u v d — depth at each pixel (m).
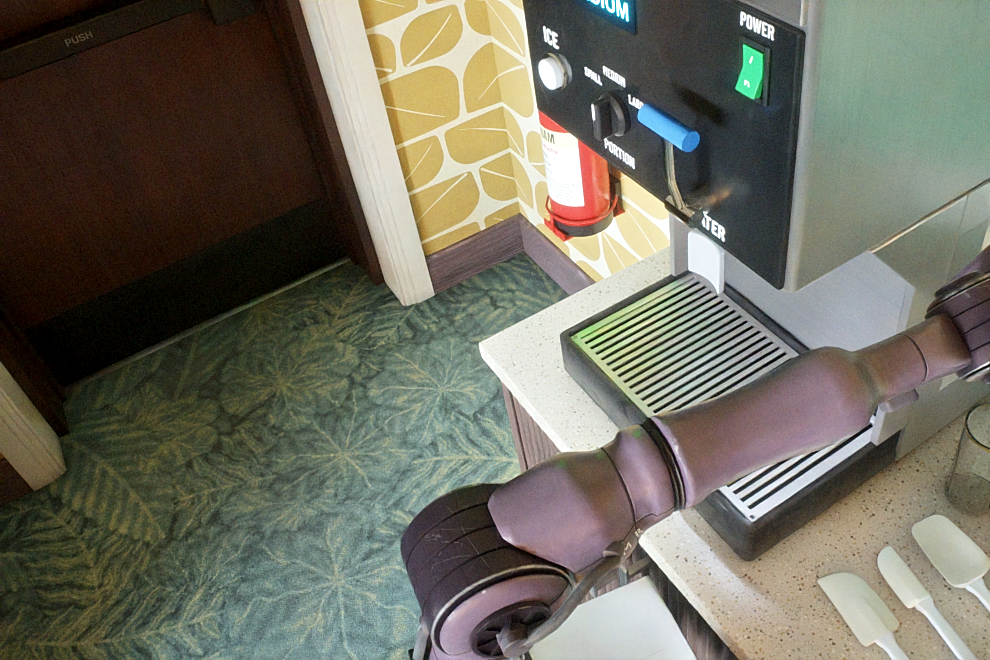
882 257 0.754
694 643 1.137
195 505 2.258
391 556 2.090
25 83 2.104
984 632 0.901
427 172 2.517
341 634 1.950
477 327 2.640
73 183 2.309
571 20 0.798
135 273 2.556
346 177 2.544
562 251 2.632
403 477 2.261
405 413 2.421
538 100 0.937
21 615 2.056
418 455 2.309
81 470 2.384
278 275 2.839
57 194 2.300
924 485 1.044
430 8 2.234
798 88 0.581
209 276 2.699
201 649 1.951
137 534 2.206
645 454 0.408
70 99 2.186
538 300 2.698
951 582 0.929
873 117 0.632
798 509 0.968
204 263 2.665
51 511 2.287
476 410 2.402
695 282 1.244
